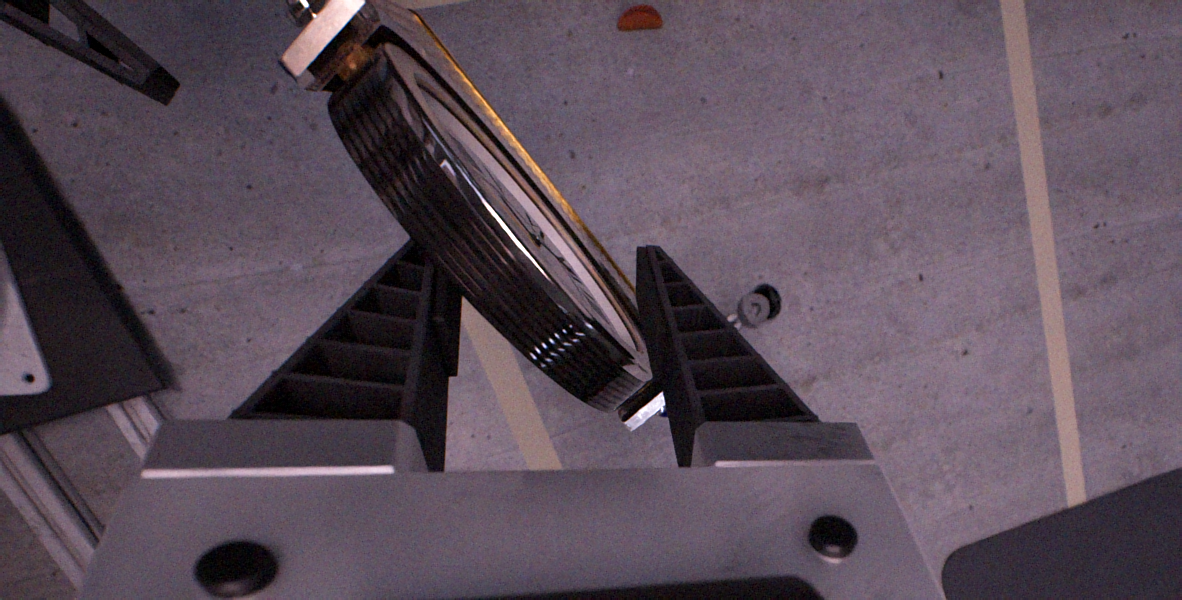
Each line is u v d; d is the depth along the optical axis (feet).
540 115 1.309
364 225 1.258
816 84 1.467
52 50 1.066
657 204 1.419
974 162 1.635
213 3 1.115
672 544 0.234
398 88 0.331
